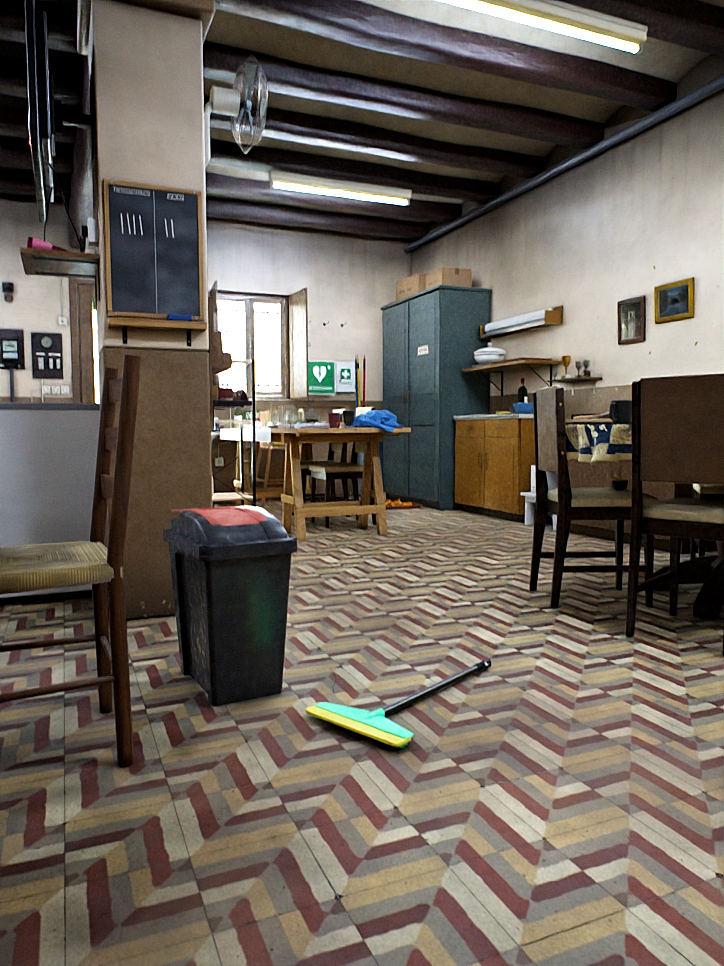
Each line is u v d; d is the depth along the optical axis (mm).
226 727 1730
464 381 6291
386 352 7164
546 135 4832
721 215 4120
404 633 2518
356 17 3532
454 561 3879
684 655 2257
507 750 1598
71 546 1725
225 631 1840
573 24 3384
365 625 2625
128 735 1526
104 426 1776
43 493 2953
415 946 995
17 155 5250
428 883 1132
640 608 2846
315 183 5588
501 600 2994
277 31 3877
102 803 1382
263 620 1891
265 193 6045
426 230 7344
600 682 2023
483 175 6032
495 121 4632
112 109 2567
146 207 2628
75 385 6481
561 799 1386
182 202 2678
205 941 1006
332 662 2210
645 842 1241
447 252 7025
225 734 1691
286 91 4186
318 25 3508
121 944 1002
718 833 1267
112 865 1184
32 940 1011
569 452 2794
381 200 5843
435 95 4445
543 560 3894
